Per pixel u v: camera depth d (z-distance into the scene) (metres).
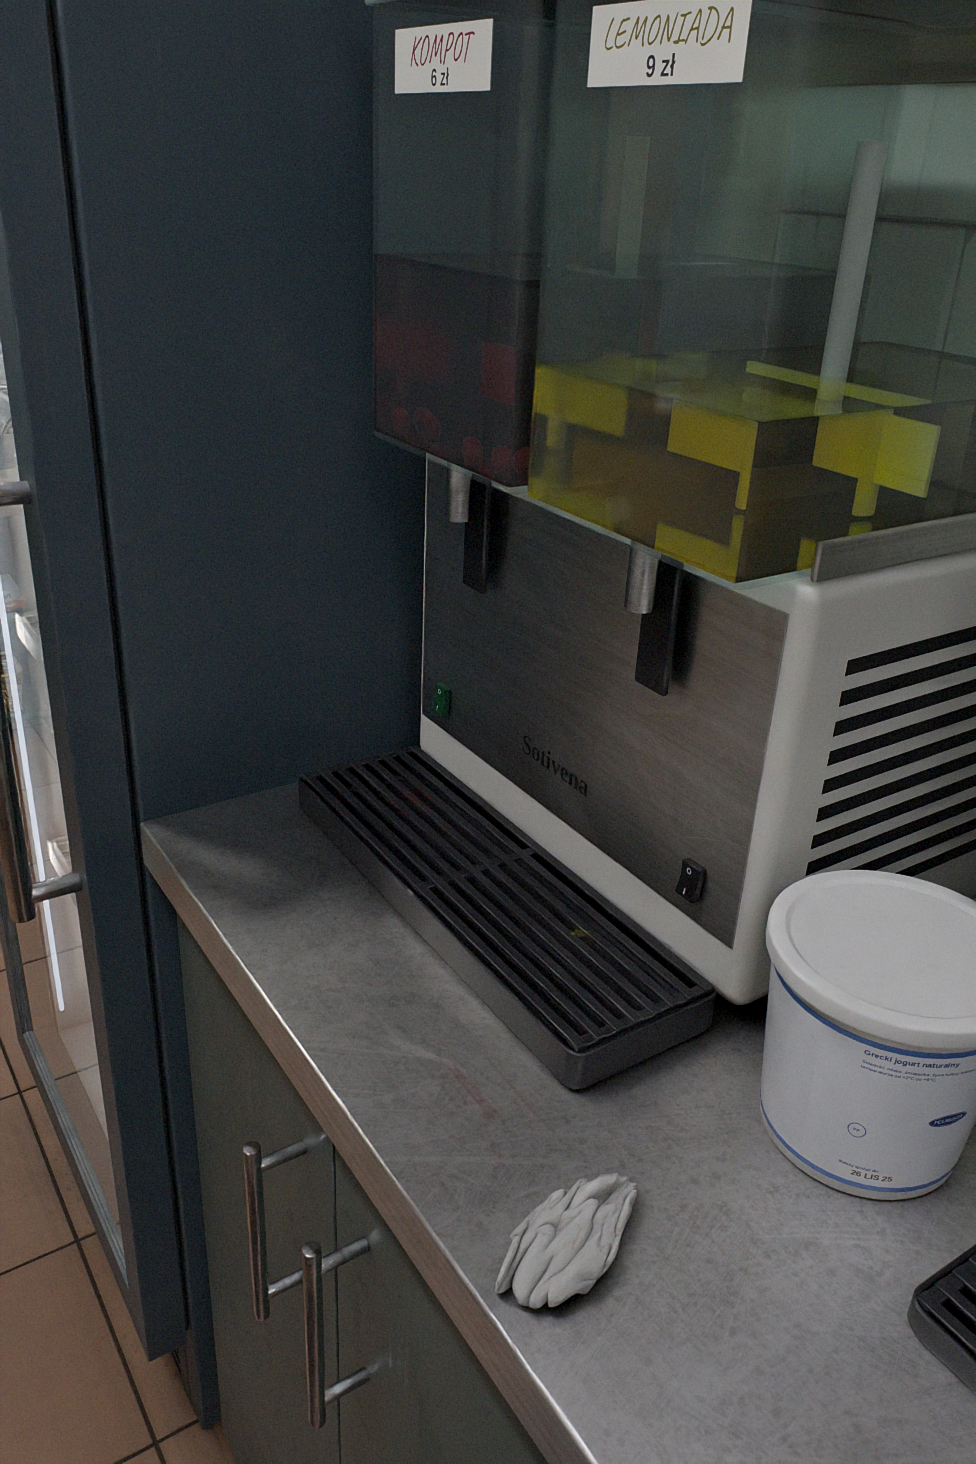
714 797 0.686
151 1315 1.233
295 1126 0.806
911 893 0.647
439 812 0.943
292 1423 0.992
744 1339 0.533
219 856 0.877
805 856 0.685
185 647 0.947
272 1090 0.836
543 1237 0.560
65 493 0.848
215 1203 1.067
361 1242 0.725
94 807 0.961
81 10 0.733
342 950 0.780
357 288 0.908
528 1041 0.695
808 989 0.569
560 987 0.749
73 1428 1.370
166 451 0.875
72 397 0.824
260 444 0.914
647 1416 0.498
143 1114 1.119
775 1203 0.605
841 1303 0.553
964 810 0.771
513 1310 0.542
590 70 0.576
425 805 0.894
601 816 0.789
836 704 0.642
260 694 1.004
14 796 0.938
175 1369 1.442
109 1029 1.057
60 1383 1.419
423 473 1.009
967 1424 0.502
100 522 0.871
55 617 0.880
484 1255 0.568
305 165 0.849
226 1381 1.194
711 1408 0.503
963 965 0.589
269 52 0.805
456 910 0.821
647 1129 0.647
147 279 0.819
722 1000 0.748
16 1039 1.957
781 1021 0.607
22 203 0.760
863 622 0.626
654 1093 0.673
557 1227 0.575
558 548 0.766
